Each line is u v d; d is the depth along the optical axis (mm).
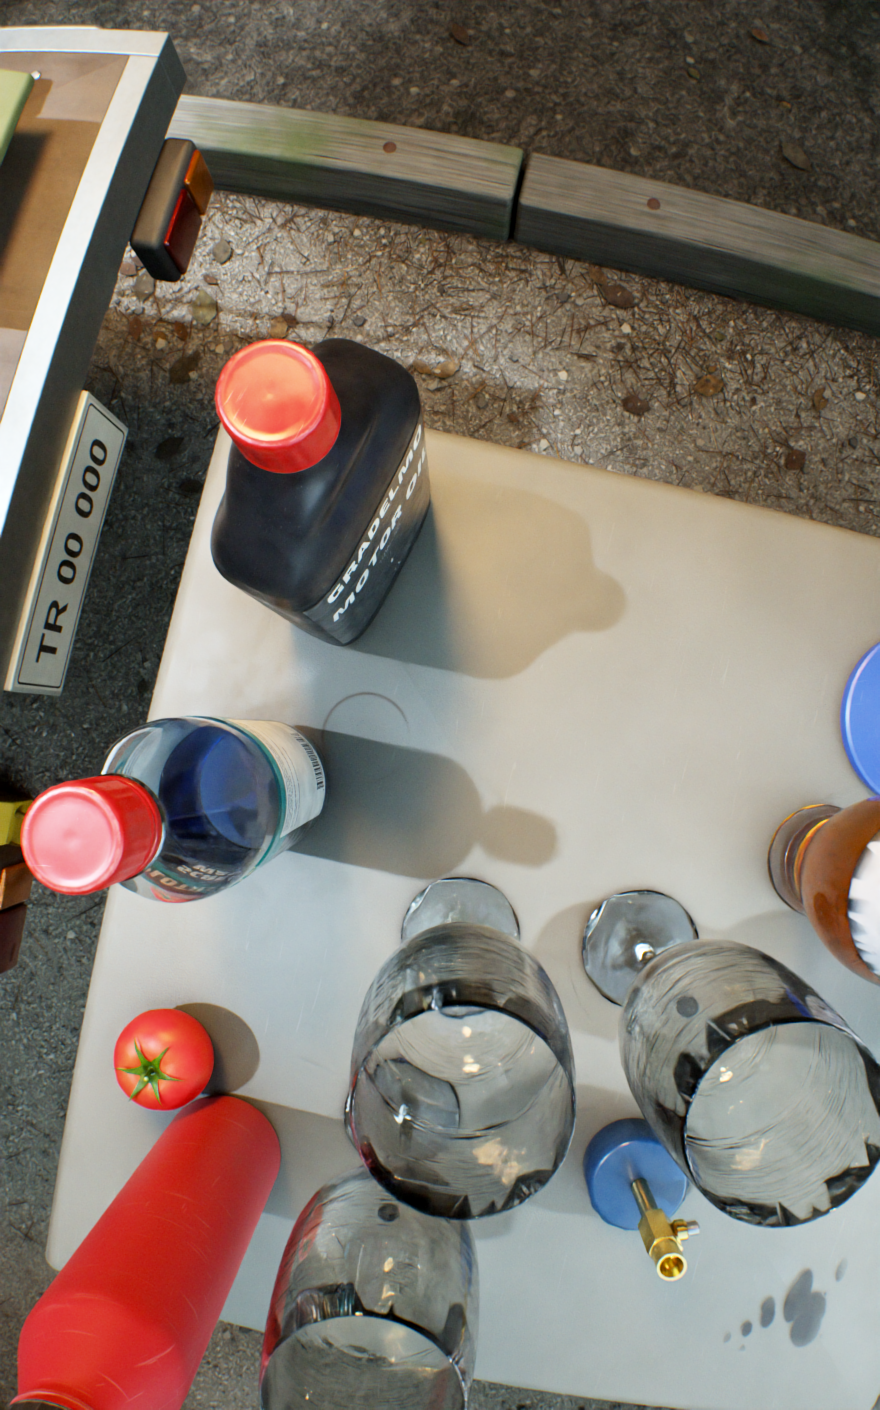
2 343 607
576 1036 458
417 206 1195
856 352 1234
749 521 468
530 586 468
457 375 1234
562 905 461
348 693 466
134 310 1241
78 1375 241
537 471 470
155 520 1228
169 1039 417
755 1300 451
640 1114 456
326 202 1231
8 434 604
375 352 311
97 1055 459
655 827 462
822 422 1229
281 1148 456
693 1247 453
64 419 649
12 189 613
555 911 461
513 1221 454
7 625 639
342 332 1238
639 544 468
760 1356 449
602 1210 428
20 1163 1192
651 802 463
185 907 462
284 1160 456
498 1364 450
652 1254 364
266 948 461
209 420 1234
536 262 1241
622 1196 428
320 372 244
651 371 1233
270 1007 459
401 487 353
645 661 466
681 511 469
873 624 466
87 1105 458
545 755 464
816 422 1229
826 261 1125
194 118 1136
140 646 1221
